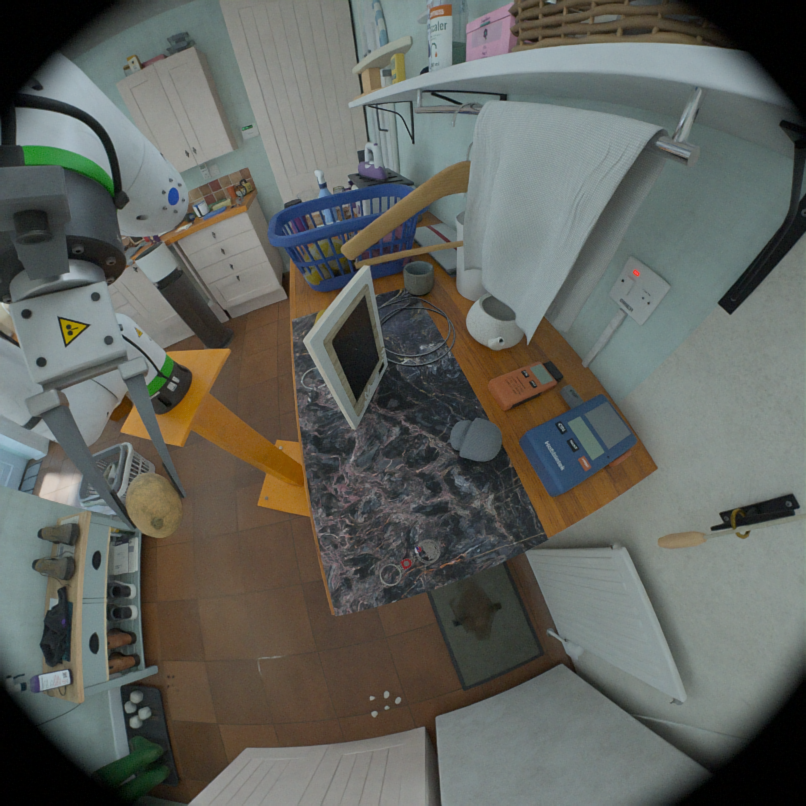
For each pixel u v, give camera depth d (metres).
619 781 0.182
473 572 0.316
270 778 0.418
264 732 0.630
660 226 0.240
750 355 0.179
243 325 2.087
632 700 0.390
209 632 0.880
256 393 1.656
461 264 0.556
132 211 0.158
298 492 1.267
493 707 0.619
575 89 0.172
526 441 0.380
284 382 1.685
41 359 0.080
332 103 1.079
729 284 0.182
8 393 0.182
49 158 0.054
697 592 0.267
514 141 0.182
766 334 0.155
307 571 1.065
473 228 0.337
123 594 0.812
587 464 0.334
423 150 0.792
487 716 0.580
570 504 0.349
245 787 0.361
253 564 1.081
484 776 0.333
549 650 0.787
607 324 0.403
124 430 0.509
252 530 1.176
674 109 0.115
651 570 0.380
